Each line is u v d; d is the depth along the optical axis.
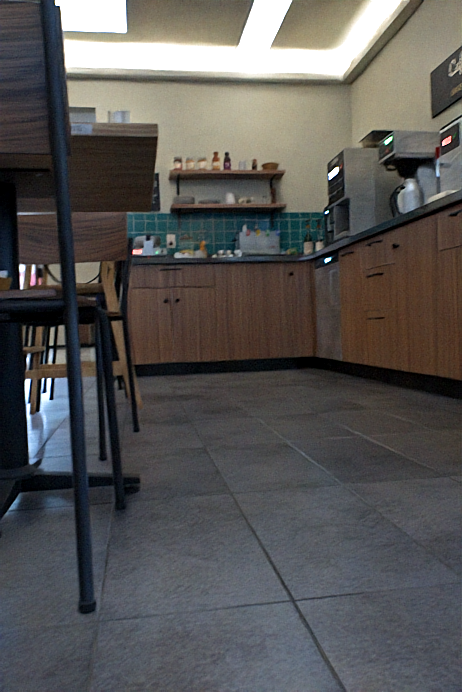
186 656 0.707
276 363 4.932
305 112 5.482
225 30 4.853
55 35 0.799
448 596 0.835
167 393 3.504
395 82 4.609
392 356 3.376
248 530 1.131
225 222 5.397
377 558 0.976
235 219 5.410
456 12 3.721
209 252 5.382
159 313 4.716
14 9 0.797
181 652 0.716
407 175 3.626
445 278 2.763
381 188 4.149
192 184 5.345
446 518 1.158
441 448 1.775
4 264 1.340
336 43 5.151
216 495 1.371
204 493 1.391
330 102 5.515
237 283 4.804
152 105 5.273
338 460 1.670
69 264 0.855
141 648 0.729
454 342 2.708
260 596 0.856
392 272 3.330
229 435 2.106
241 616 0.799
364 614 0.792
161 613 0.816
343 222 4.379
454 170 3.120
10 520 1.243
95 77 5.175
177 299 4.705
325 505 1.267
